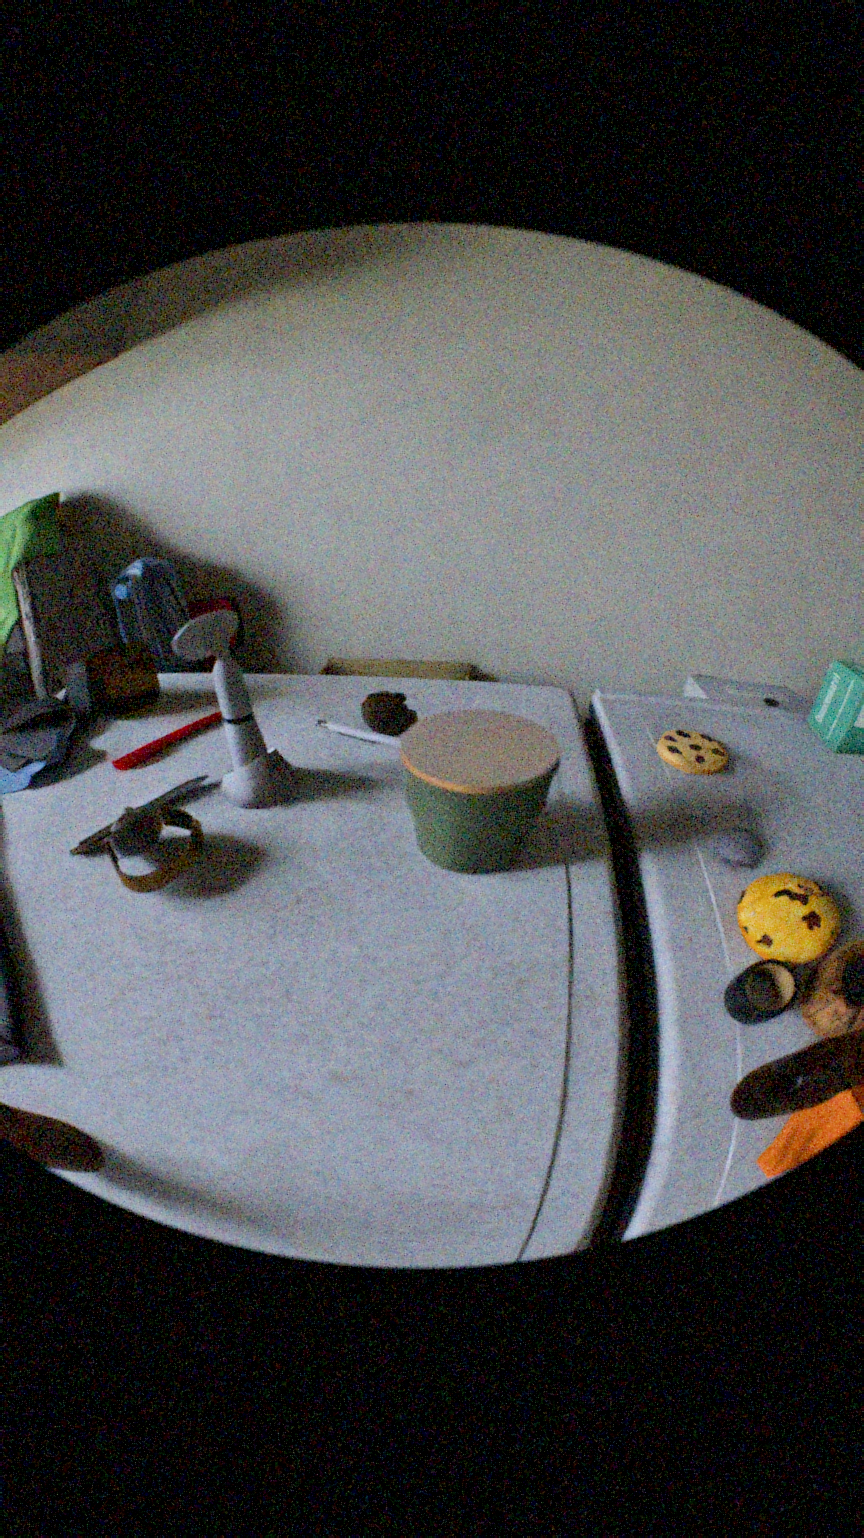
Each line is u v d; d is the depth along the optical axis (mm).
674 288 153
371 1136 126
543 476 465
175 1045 161
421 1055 171
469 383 385
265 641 678
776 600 502
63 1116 88
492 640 630
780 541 441
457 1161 111
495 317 295
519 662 646
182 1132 110
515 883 270
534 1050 170
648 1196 66
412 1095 149
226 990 199
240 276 203
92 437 436
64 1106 97
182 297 222
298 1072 158
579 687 656
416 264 210
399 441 456
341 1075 159
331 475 497
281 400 418
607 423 395
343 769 377
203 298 238
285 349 352
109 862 275
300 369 380
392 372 382
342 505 525
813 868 257
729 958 207
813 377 199
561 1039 174
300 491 515
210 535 567
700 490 429
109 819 315
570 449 432
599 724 466
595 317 263
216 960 216
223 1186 79
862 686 337
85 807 326
